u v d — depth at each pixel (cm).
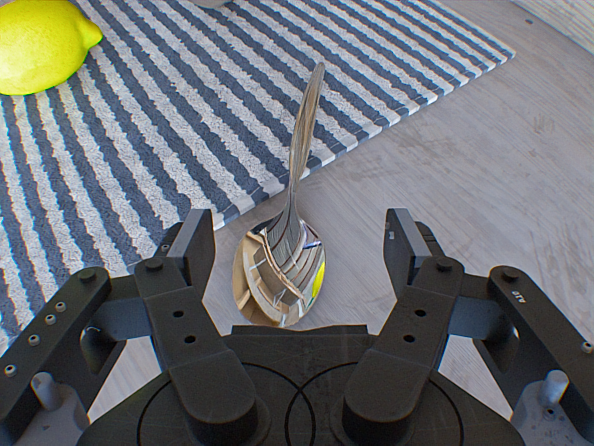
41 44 23.8
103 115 26.9
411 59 30.5
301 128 23.4
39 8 23.5
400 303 9.2
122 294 11.0
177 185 23.7
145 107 27.2
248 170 24.3
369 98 27.9
